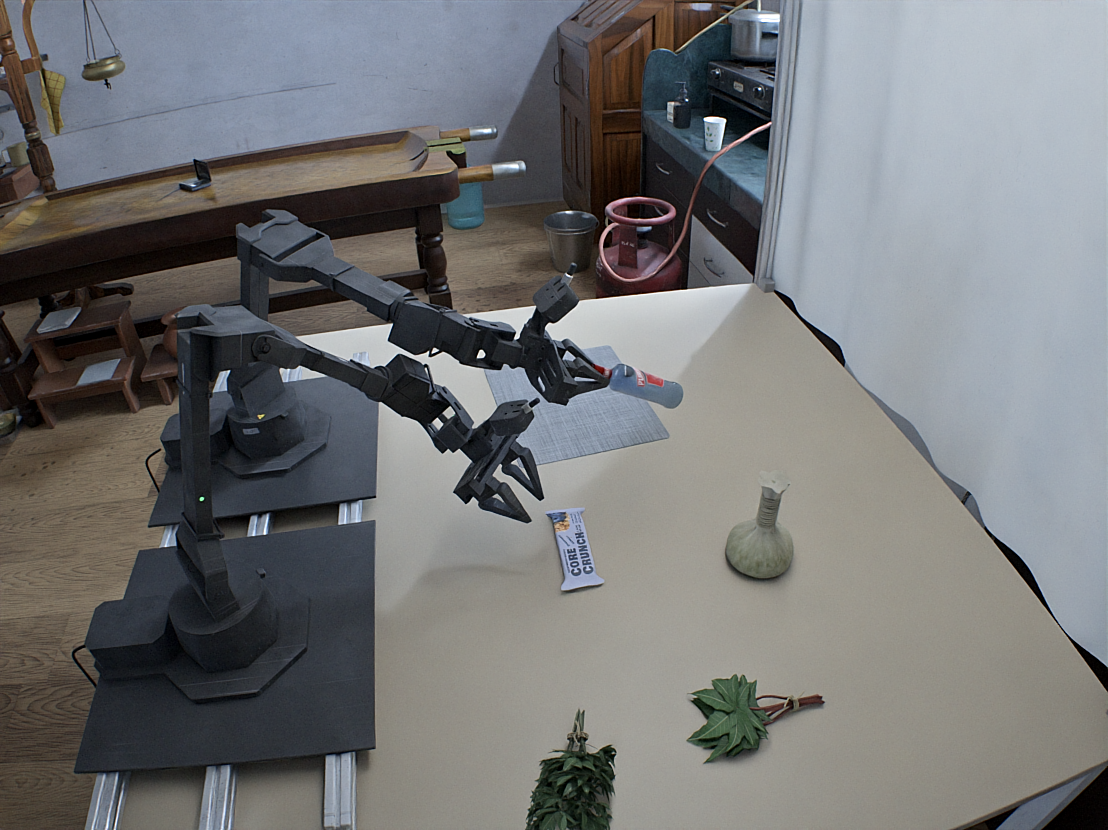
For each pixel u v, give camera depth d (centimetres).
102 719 78.1
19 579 197.0
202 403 71.3
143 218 228.3
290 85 369.3
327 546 102.3
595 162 347.2
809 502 111.0
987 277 97.5
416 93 386.1
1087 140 74.1
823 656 87.8
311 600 94.1
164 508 109.6
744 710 80.1
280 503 110.0
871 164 124.6
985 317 99.2
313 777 76.9
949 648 86.8
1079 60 72.0
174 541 104.3
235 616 81.8
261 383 115.5
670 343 151.8
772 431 126.1
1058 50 74.5
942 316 112.8
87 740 75.5
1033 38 77.6
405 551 106.0
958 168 101.0
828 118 133.4
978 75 91.5
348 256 383.0
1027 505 95.4
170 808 72.7
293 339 75.8
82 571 200.3
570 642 91.9
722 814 72.0
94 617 84.6
